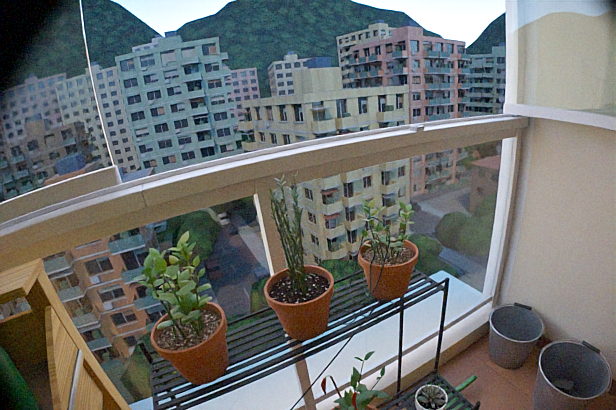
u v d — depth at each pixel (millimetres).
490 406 1188
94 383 536
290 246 622
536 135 1155
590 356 1075
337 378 1431
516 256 1425
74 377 440
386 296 765
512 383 1270
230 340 689
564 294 1233
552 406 1006
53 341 421
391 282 734
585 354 1096
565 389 1041
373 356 1534
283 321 652
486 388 1273
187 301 546
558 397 963
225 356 597
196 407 1312
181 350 504
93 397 504
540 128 1128
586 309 1146
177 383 578
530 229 1316
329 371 1473
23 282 379
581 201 1065
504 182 1371
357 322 712
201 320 565
